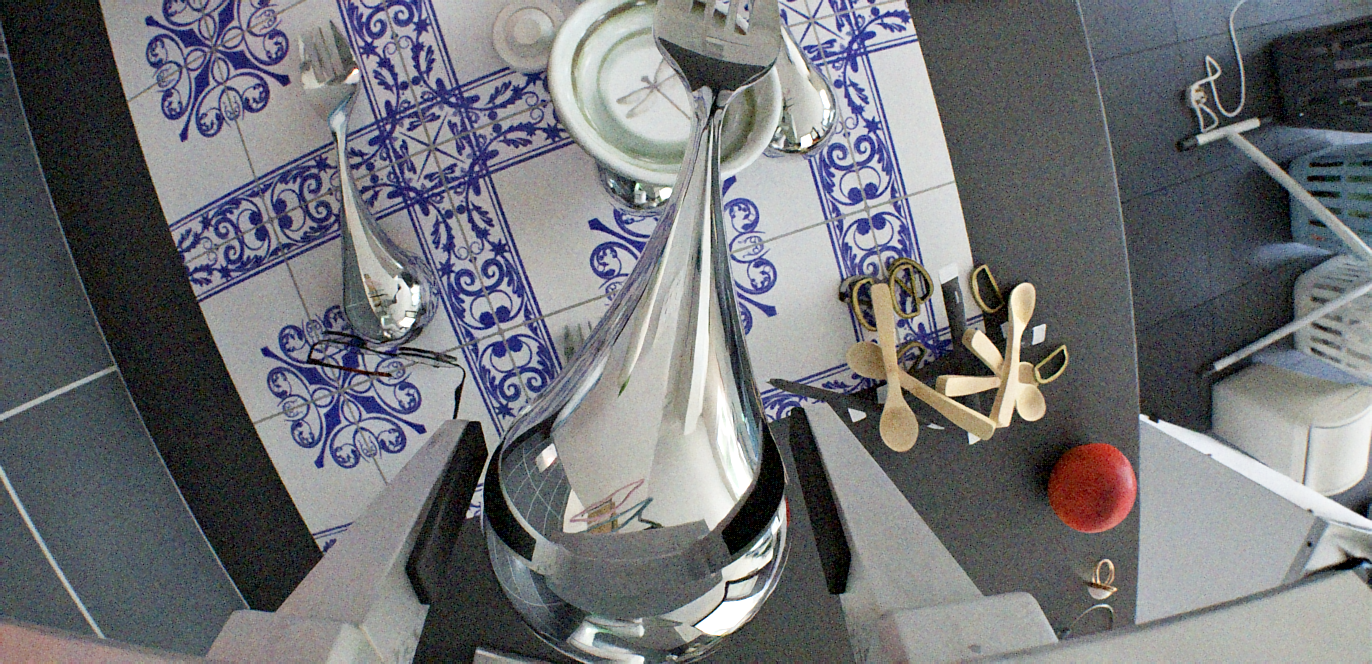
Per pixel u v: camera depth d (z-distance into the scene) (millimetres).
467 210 301
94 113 269
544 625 78
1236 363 1442
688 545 74
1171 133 1263
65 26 253
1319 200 1218
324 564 65
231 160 284
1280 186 1317
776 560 83
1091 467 327
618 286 316
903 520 70
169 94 271
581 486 75
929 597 58
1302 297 1362
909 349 335
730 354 87
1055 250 328
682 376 81
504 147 295
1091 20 1186
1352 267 1269
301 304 306
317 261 301
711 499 76
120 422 297
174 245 292
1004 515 370
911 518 70
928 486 360
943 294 304
